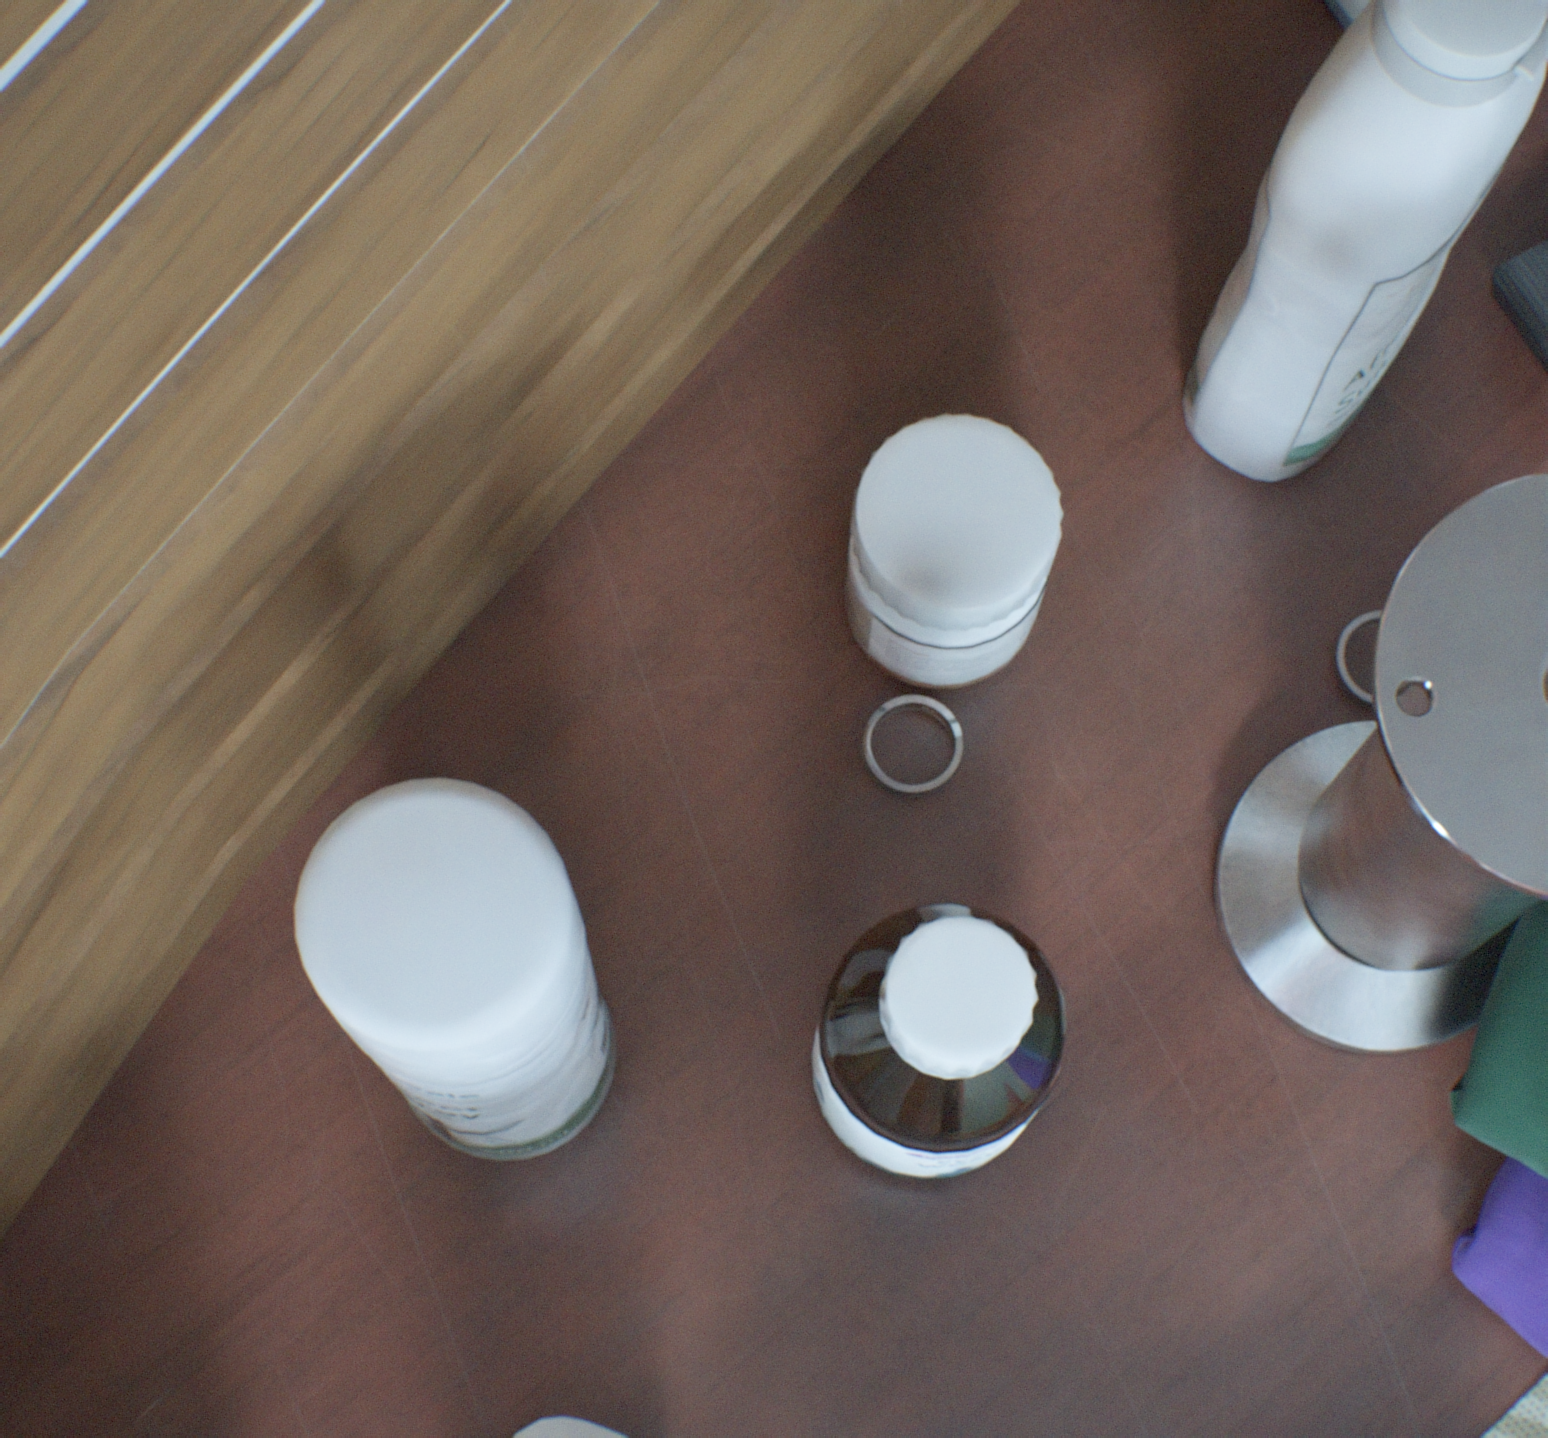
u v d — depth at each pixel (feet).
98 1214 2.426
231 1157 2.438
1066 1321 2.420
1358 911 2.263
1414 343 2.612
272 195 1.617
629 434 2.565
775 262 2.585
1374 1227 2.440
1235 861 2.463
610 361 2.371
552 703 2.527
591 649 2.538
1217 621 2.553
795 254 2.621
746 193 2.372
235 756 2.236
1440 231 2.095
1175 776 2.522
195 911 2.399
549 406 2.315
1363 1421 2.404
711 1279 2.423
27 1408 2.389
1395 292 2.161
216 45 1.440
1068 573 2.560
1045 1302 2.423
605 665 2.536
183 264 1.580
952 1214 2.438
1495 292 2.590
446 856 1.870
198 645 2.004
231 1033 2.461
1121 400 2.595
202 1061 2.455
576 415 2.393
